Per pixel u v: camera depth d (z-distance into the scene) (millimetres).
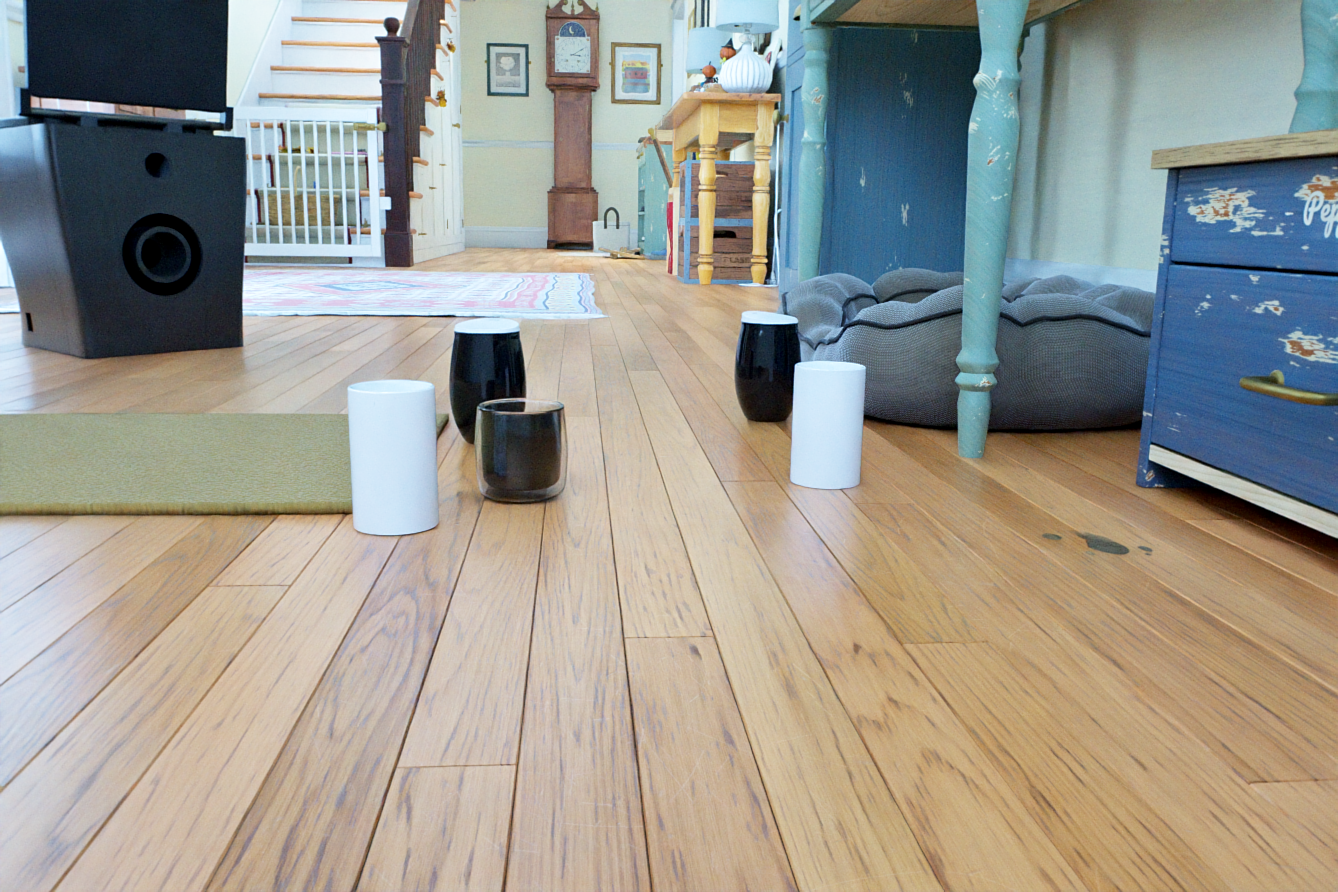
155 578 770
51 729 541
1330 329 818
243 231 2108
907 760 527
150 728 545
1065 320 1328
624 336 2464
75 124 1947
